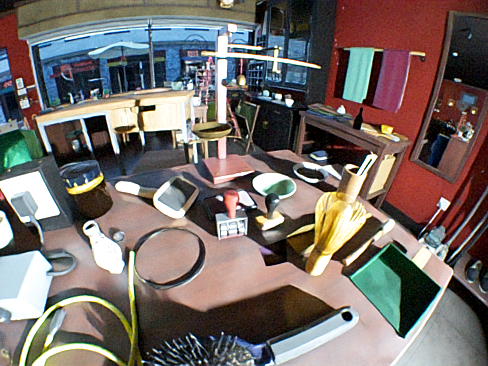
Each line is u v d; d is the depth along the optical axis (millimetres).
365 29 1330
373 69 1428
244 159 531
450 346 549
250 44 3226
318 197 387
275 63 367
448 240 1080
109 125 910
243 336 162
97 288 184
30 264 140
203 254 254
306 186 423
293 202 369
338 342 152
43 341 107
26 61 1571
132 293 185
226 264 242
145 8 1978
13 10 1011
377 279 215
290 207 355
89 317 150
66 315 142
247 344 140
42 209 215
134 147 2862
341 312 164
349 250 265
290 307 192
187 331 162
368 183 1304
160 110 932
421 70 1037
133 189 350
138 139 3216
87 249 232
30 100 1887
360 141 1302
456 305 750
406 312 167
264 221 294
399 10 970
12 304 98
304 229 284
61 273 176
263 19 2649
